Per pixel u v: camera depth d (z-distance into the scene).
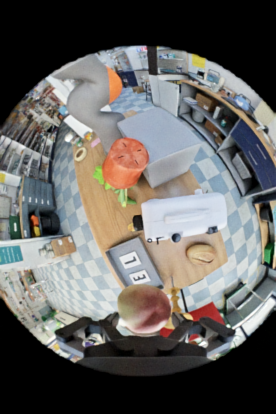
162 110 0.243
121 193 0.345
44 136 1.519
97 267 1.329
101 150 0.532
